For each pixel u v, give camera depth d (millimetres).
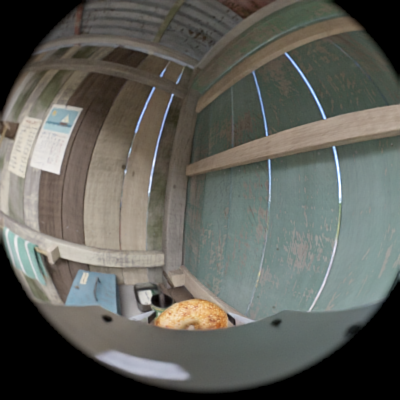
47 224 171
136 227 454
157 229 511
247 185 293
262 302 166
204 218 410
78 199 307
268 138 233
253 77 317
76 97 271
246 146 281
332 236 115
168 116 597
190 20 337
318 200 153
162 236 510
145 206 494
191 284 363
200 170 437
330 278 85
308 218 161
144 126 517
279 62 226
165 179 565
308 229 156
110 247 362
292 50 177
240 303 206
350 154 107
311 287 105
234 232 295
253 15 211
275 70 241
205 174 455
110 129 413
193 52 642
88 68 256
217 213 362
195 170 467
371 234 51
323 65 116
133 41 365
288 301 124
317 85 147
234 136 360
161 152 563
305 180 179
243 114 340
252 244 244
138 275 405
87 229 312
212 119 484
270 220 224
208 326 64
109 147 412
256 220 252
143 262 400
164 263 455
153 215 509
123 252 374
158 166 549
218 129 435
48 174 206
